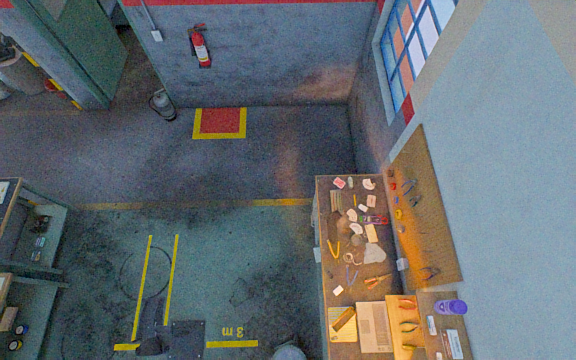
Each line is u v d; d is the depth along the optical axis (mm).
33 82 4041
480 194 1364
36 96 4177
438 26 1878
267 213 3447
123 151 3799
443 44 1645
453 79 1557
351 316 2118
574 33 912
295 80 3657
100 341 2898
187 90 3773
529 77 1080
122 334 2923
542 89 1028
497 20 1233
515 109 1148
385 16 2668
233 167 3700
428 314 1521
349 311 2131
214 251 3263
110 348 2872
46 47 3123
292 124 3972
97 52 3785
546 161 1018
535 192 1066
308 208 3472
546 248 1026
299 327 2947
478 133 1368
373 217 2486
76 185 3600
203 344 2883
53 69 3401
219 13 2817
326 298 2247
